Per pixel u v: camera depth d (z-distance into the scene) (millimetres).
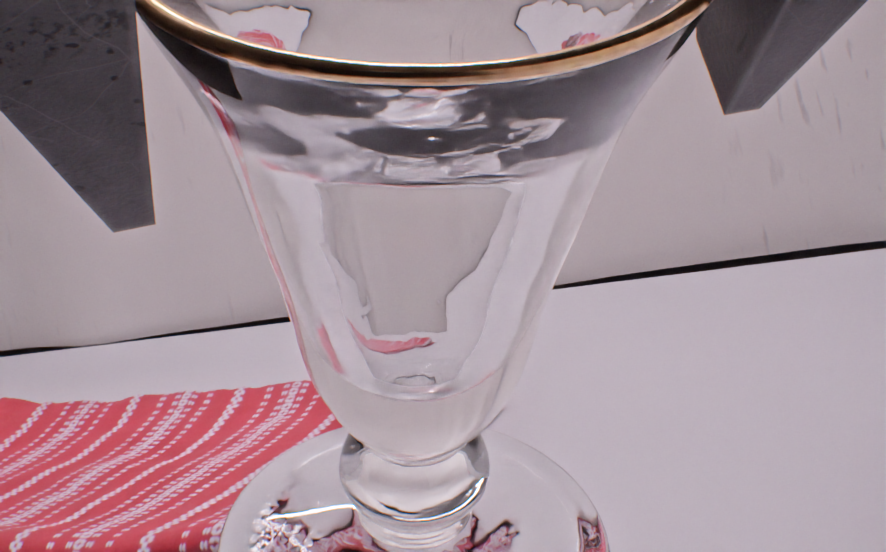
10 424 659
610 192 816
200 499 509
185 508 499
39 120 157
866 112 754
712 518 423
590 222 822
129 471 567
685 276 781
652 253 815
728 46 195
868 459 443
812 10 181
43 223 961
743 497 435
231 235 914
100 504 525
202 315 933
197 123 906
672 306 715
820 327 614
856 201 768
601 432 533
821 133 768
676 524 425
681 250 809
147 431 618
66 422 648
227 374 774
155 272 938
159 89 911
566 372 631
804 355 576
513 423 569
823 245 781
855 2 182
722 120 787
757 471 455
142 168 172
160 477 547
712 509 431
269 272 910
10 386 870
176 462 567
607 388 591
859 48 748
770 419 504
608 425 539
